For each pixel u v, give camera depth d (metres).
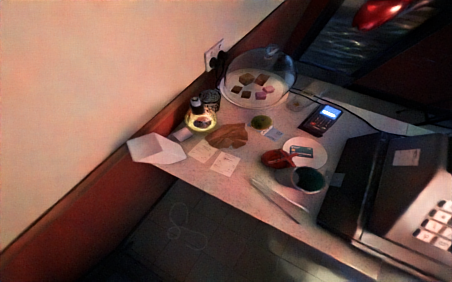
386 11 0.235
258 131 0.473
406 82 1.352
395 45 1.143
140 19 0.191
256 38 0.623
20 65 0.131
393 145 0.331
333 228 0.323
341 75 1.566
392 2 0.225
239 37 0.476
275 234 1.063
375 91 1.560
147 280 0.831
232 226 1.085
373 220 0.269
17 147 0.168
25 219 0.238
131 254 1.012
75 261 0.524
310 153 0.431
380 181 0.305
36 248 0.306
